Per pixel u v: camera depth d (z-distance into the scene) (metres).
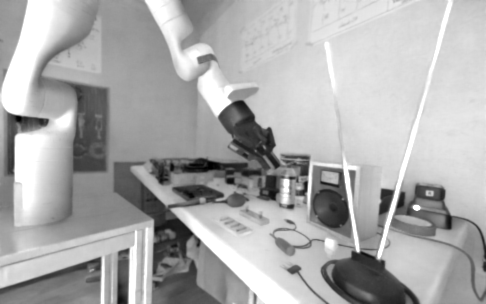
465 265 0.647
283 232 0.477
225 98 0.413
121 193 1.942
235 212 0.605
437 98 0.705
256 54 1.522
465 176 0.649
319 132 1.081
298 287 0.290
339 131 0.327
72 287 1.181
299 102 1.191
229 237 0.438
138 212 0.500
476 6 0.634
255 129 0.424
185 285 1.239
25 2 1.526
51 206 0.415
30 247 0.320
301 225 0.525
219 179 1.175
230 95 0.379
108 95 1.865
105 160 1.889
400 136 0.790
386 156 0.828
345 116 0.968
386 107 0.830
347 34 0.964
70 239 0.351
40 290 1.147
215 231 0.465
